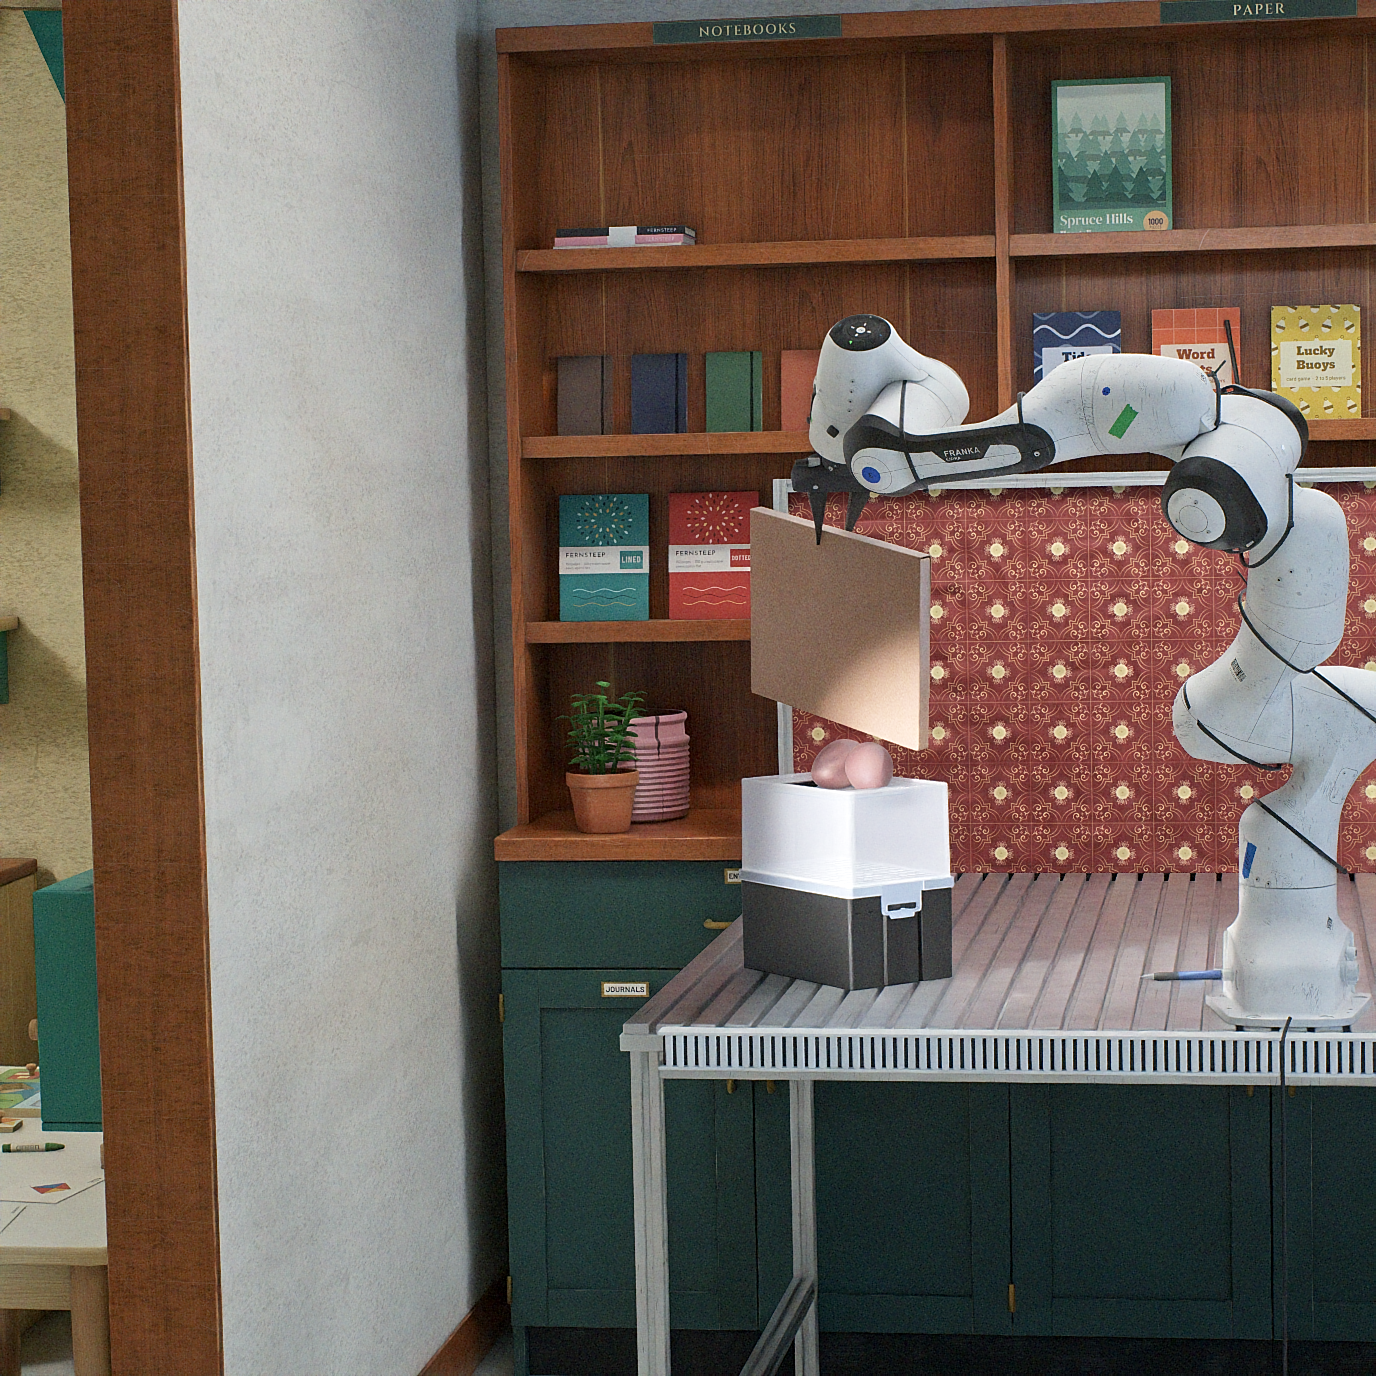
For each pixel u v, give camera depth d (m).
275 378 4.237
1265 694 3.664
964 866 4.970
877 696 3.983
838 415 3.805
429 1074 5.051
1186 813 4.906
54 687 5.681
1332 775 3.701
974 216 5.356
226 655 4.007
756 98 5.394
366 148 4.723
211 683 3.944
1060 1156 5.087
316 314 4.441
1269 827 3.713
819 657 4.060
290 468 4.303
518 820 5.336
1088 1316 5.094
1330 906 3.724
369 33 4.747
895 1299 5.137
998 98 5.140
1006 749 4.945
